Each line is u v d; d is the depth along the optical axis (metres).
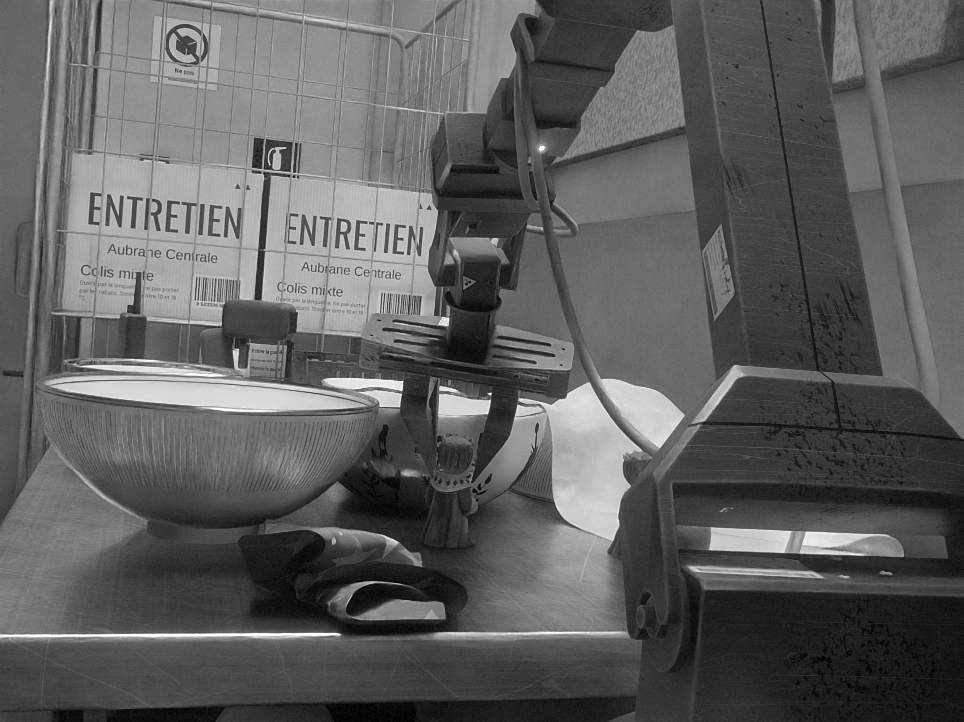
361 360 0.780
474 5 2.239
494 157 0.628
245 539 0.613
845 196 0.321
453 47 2.420
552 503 1.039
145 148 3.381
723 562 0.270
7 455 3.482
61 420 0.706
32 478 0.944
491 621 0.638
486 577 0.739
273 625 0.595
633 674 0.642
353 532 0.652
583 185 1.738
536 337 0.797
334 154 3.546
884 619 0.262
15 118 3.416
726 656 0.254
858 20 0.386
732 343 0.300
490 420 0.776
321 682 0.590
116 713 2.156
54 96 2.028
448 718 2.259
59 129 2.033
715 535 0.946
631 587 0.277
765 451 0.274
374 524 0.877
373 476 0.926
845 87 1.056
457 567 0.759
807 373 0.291
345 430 0.740
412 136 2.753
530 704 1.803
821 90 0.337
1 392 3.463
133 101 3.361
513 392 0.773
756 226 0.309
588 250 1.694
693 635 0.254
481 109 2.338
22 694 0.547
